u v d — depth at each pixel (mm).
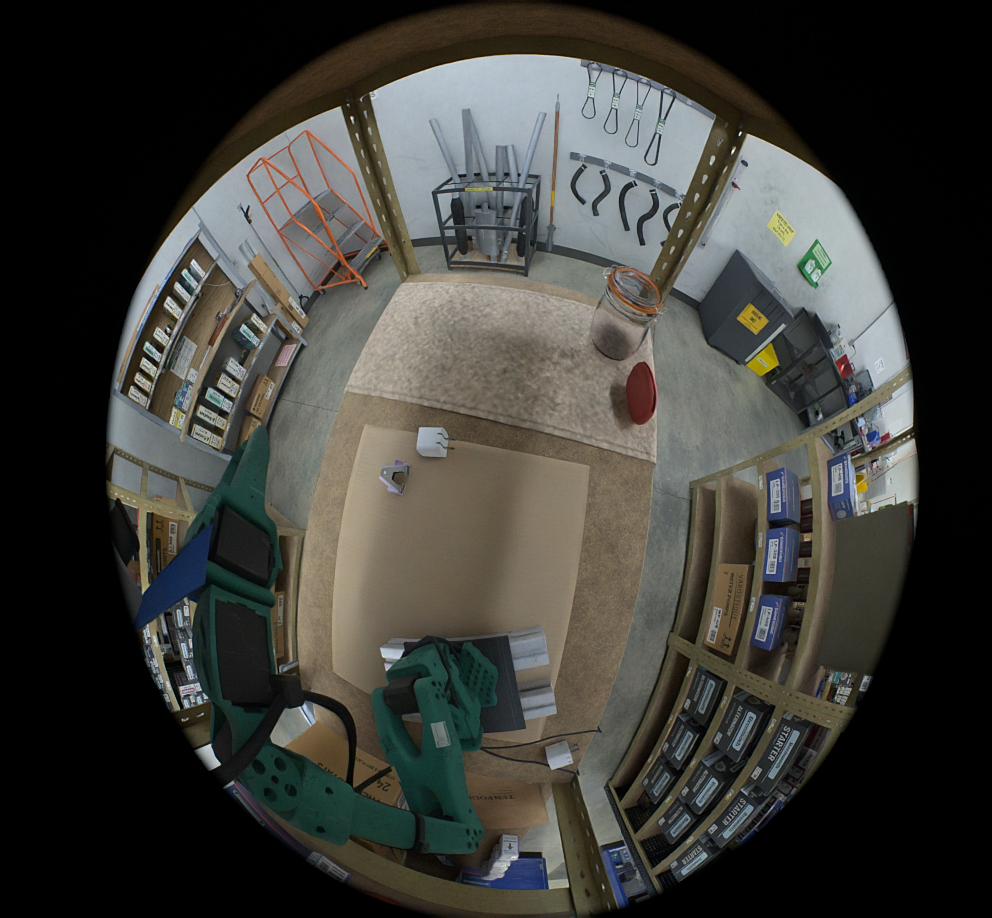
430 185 1190
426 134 722
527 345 392
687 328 1567
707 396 1400
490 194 1228
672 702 826
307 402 1396
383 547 315
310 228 1165
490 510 330
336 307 1655
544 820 180
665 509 1208
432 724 106
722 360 1504
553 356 386
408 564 311
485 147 878
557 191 1169
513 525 326
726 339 1353
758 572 553
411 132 675
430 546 318
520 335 397
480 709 203
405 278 453
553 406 363
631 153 681
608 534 321
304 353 1531
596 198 1083
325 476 341
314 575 298
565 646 283
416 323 410
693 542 1084
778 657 398
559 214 1361
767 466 641
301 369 1485
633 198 1013
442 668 170
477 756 227
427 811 53
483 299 422
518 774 214
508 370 379
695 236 204
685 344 1516
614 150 711
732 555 844
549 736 240
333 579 299
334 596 292
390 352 394
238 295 644
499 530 324
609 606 296
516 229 1253
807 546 474
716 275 1209
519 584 306
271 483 1237
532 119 629
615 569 309
